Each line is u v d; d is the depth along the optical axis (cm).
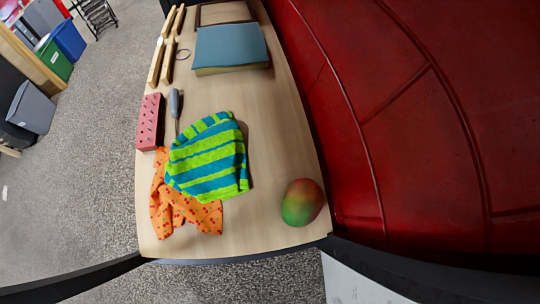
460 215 9.6
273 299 49.2
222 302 48.0
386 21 17.6
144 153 44.8
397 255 15.1
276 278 52.9
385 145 24.4
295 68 62.0
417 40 13.7
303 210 33.4
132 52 94.4
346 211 38.5
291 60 64.5
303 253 56.8
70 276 11.9
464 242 8.0
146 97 47.7
